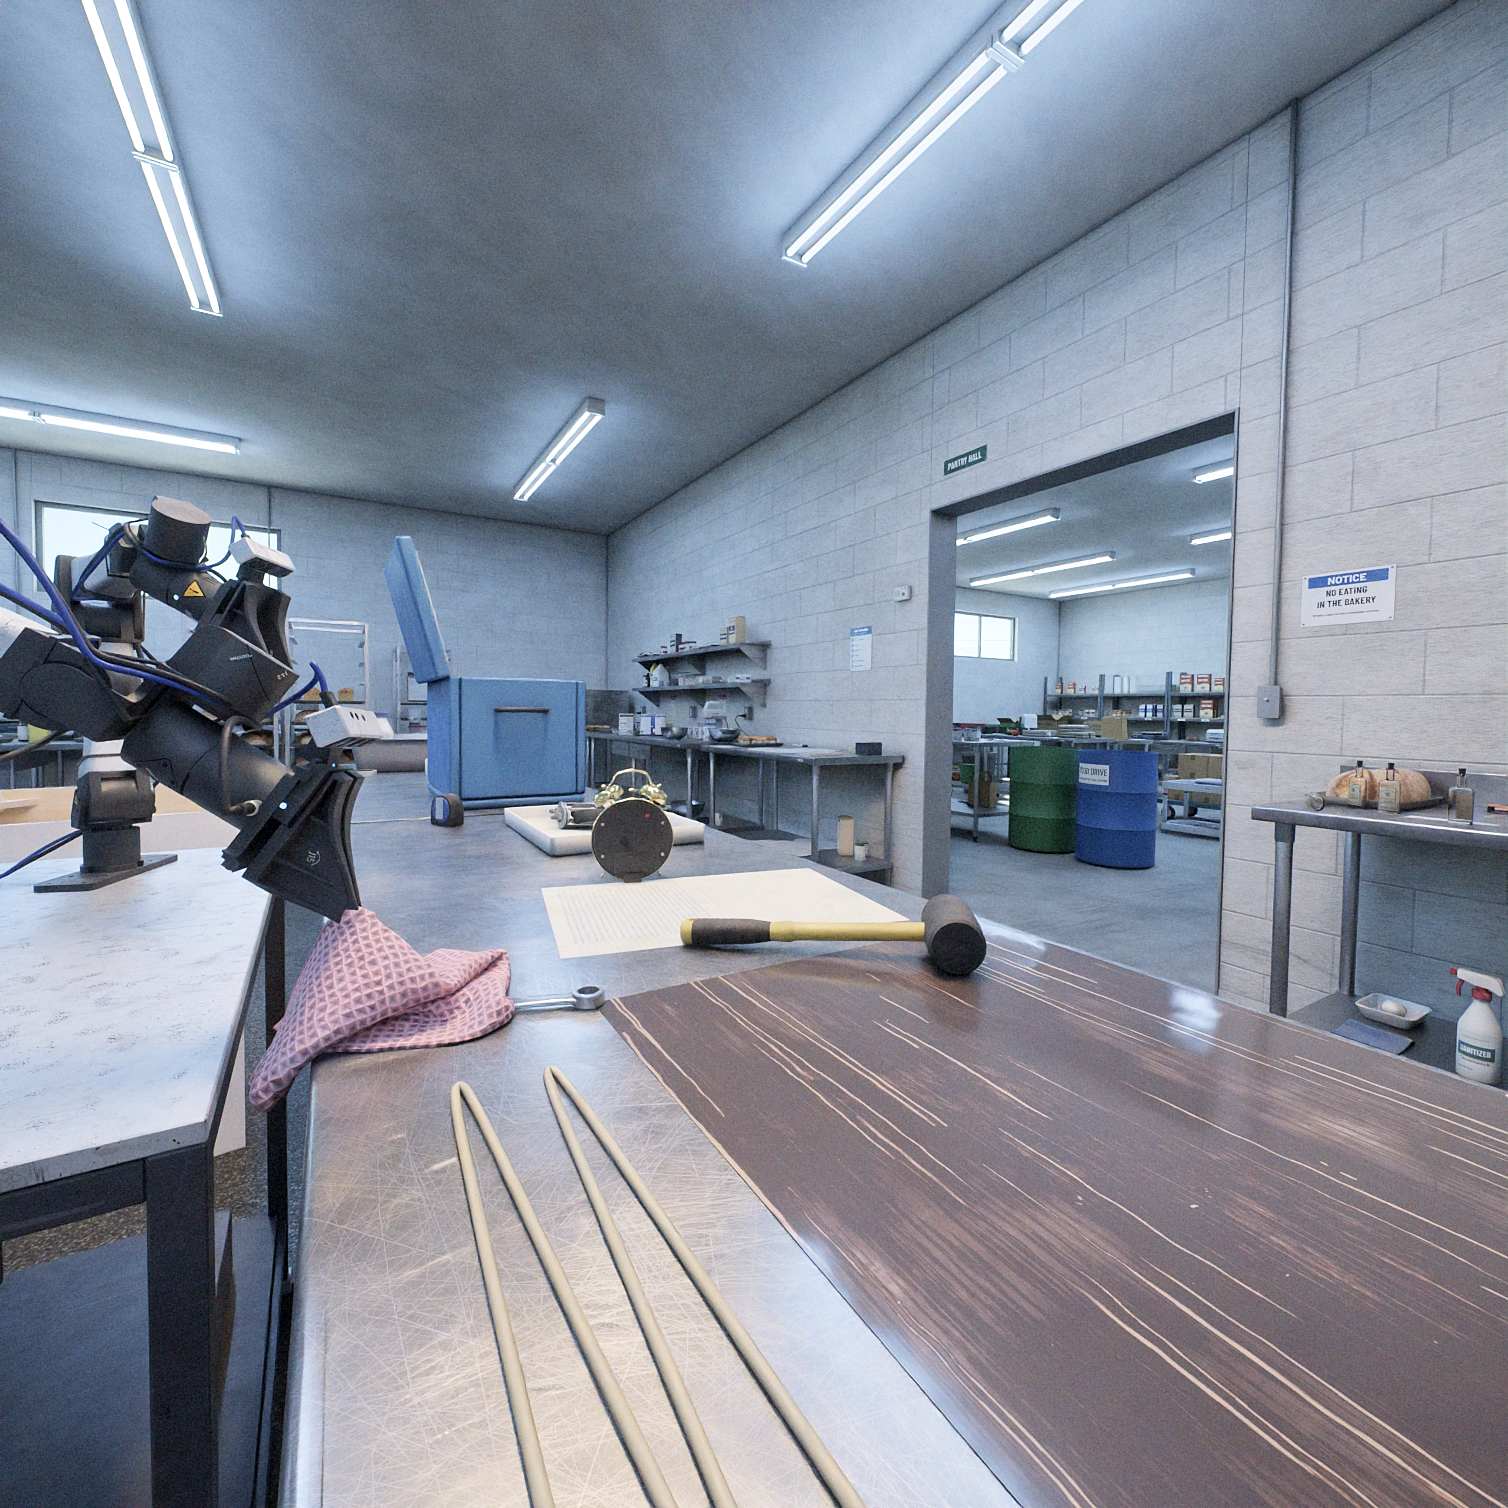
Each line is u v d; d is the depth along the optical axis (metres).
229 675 0.530
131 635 1.048
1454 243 2.114
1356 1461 0.241
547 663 8.419
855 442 4.561
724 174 2.824
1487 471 2.057
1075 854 5.540
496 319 3.903
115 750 1.004
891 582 4.274
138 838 1.037
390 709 7.568
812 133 2.618
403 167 2.809
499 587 8.103
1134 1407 0.259
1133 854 5.187
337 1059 0.507
